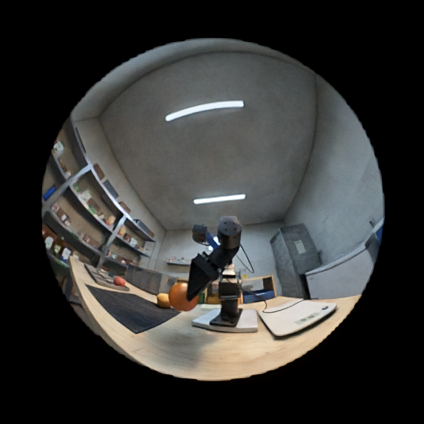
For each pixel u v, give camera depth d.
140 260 1.807
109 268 0.851
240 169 1.615
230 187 1.919
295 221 2.030
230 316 0.168
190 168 1.626
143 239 2.072
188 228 3.125
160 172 1.655
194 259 0.187
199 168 1.628
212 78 0.497
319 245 1.103
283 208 2.319
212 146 1.332
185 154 1.426
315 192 1.239
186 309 0.123
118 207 1.154
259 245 2.331
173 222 2.902
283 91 0.453
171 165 1.564
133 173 1.602
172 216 2.674
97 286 0.106
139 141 1.136
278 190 1.889
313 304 0.076
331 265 0.440
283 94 0.495
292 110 0.652
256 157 1.415
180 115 0.905
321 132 0.617
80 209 0.576
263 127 1.015
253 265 1.985
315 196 1.253
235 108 0.857
